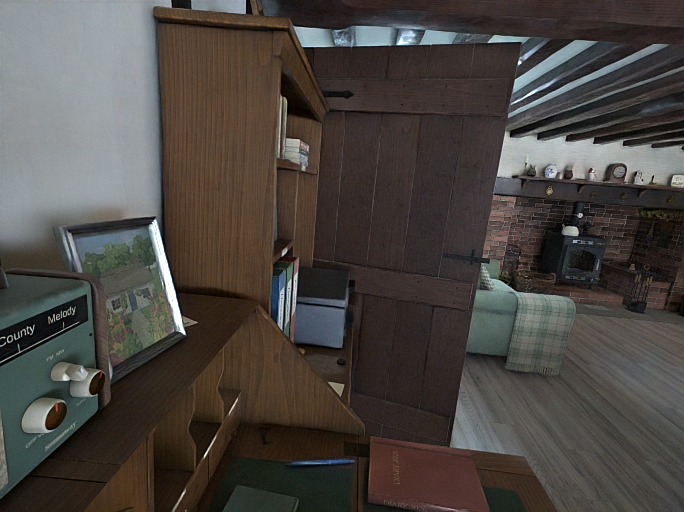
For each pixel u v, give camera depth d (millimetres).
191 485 573
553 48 1709
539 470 1782
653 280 4725
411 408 1705
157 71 745
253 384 799
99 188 612
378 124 1528
